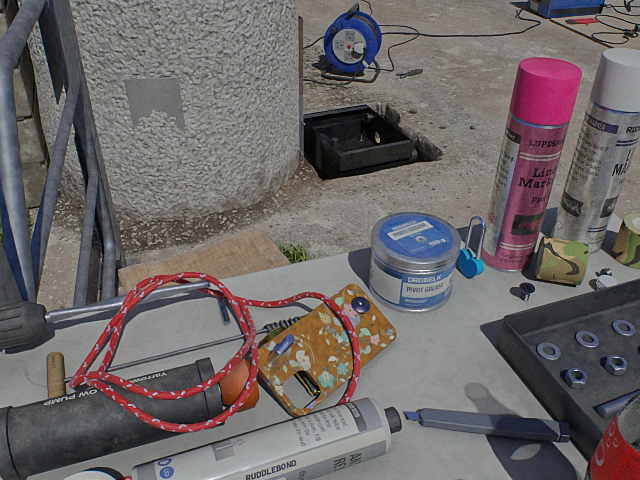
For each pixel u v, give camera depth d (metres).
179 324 0.651
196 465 0.457
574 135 2.717
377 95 3.057
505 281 0.717
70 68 1.302
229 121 1.949
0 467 0.462
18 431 0.471
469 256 0.711
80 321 0.653
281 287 0.703
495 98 3.046
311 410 0.552
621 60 0.631
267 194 2.226
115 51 1.744
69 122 1.269
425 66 3.402
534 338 0.635
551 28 4.045
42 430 0.474
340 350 0.595
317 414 0.501
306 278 0.717
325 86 3.129
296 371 0.565
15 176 0.804
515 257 0.717
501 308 0.678
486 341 0.636
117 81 1.798
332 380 0.575
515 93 0.624
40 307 0.591
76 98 1.338
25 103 1.951
